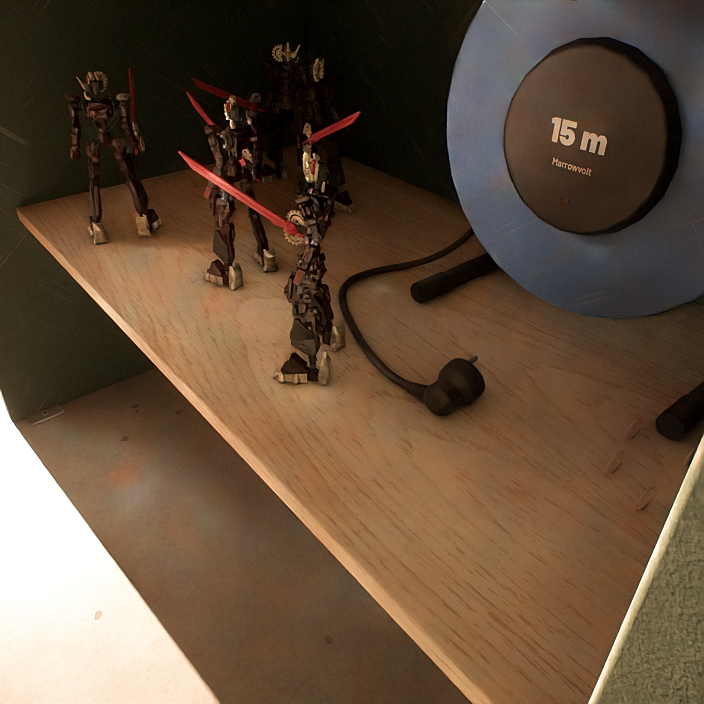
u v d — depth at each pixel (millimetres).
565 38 459
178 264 709
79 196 868
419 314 628
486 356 571
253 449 472
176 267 704
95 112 678
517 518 421
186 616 713
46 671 661
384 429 491
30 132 807
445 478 450
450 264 716
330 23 935
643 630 99
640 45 422
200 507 841
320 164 464
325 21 941
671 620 94
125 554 780
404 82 861
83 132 846
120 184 908
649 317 628
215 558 776
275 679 656
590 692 329
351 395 524
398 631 701
